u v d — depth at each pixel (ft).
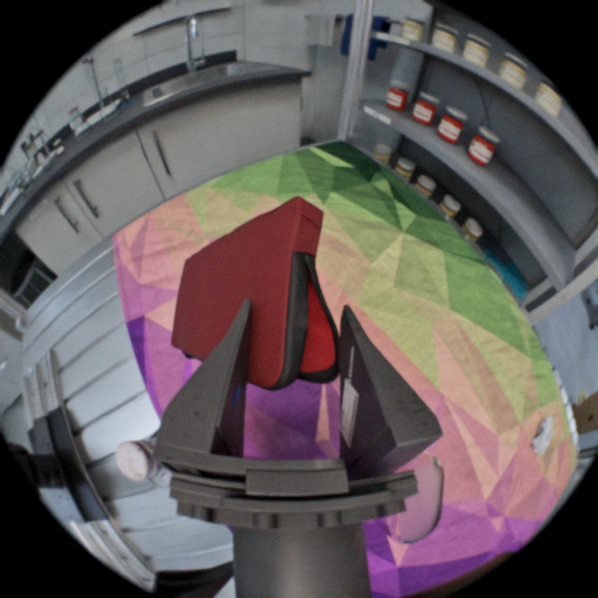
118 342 0.925
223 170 2.468
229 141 2.176
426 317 1.046
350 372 0.362
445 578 0.359
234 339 0.315
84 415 0.733
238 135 2.168
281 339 0.365
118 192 1.814
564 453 0.596
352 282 1.109
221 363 0.279
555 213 1.459
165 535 0.529
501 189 1.430
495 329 1.028
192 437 0.194
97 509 0.441
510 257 2.381
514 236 2.221
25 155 1.052
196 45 1.855
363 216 1.306
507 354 0.964
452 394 0.885
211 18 1.412
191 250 1.160
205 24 1.494
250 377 0.393
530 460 0.663
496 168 1.635
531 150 1.343
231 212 1.284
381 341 0.990
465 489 0.667
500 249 2.421
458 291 1.118
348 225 1.267
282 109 2.126
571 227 1.294
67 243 1.711
